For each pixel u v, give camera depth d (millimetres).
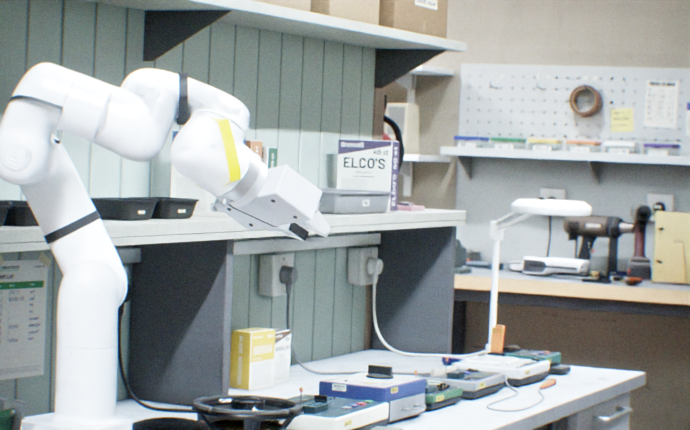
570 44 5671
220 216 3077
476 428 2923
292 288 3670
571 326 5685
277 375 3387
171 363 3056
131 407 2998
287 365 3433
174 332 3052
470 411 3116
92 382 2249
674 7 5519
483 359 3594
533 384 3520
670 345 5543
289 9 3156
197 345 3032
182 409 2965
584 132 5632
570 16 5669
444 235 3953
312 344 3773
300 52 3648
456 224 3908
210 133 2240
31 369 2829
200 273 3027
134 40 3064
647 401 5578
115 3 2944
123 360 3085
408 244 3991
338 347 3889
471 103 5797
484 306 5814
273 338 3336
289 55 3603
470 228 5806
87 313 2242
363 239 3928
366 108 3959
